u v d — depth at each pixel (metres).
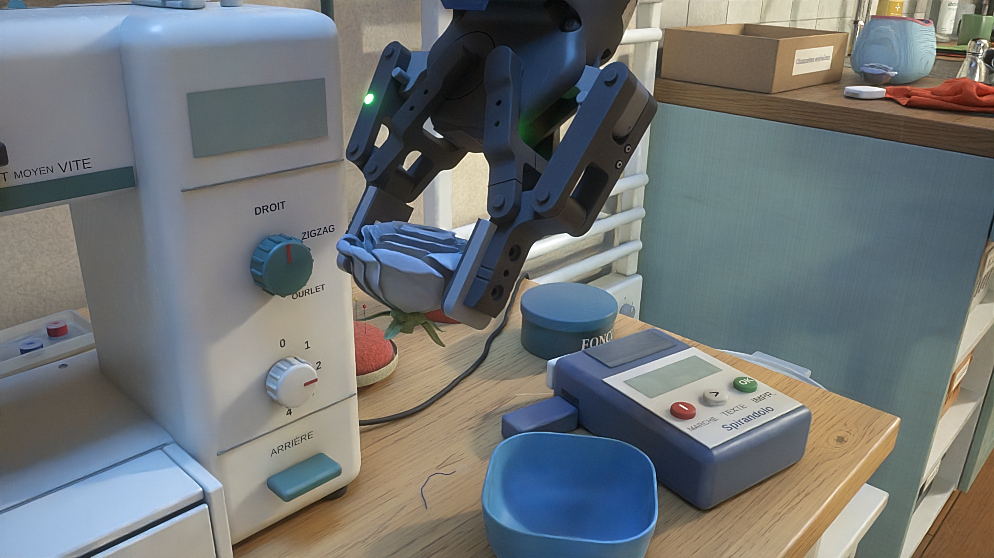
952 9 2.257
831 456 0.559
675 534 0.480
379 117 0.344
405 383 0.643
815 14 1.836
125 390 0.471
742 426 0.509
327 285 0.442
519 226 0.281
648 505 0.458
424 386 0.639
